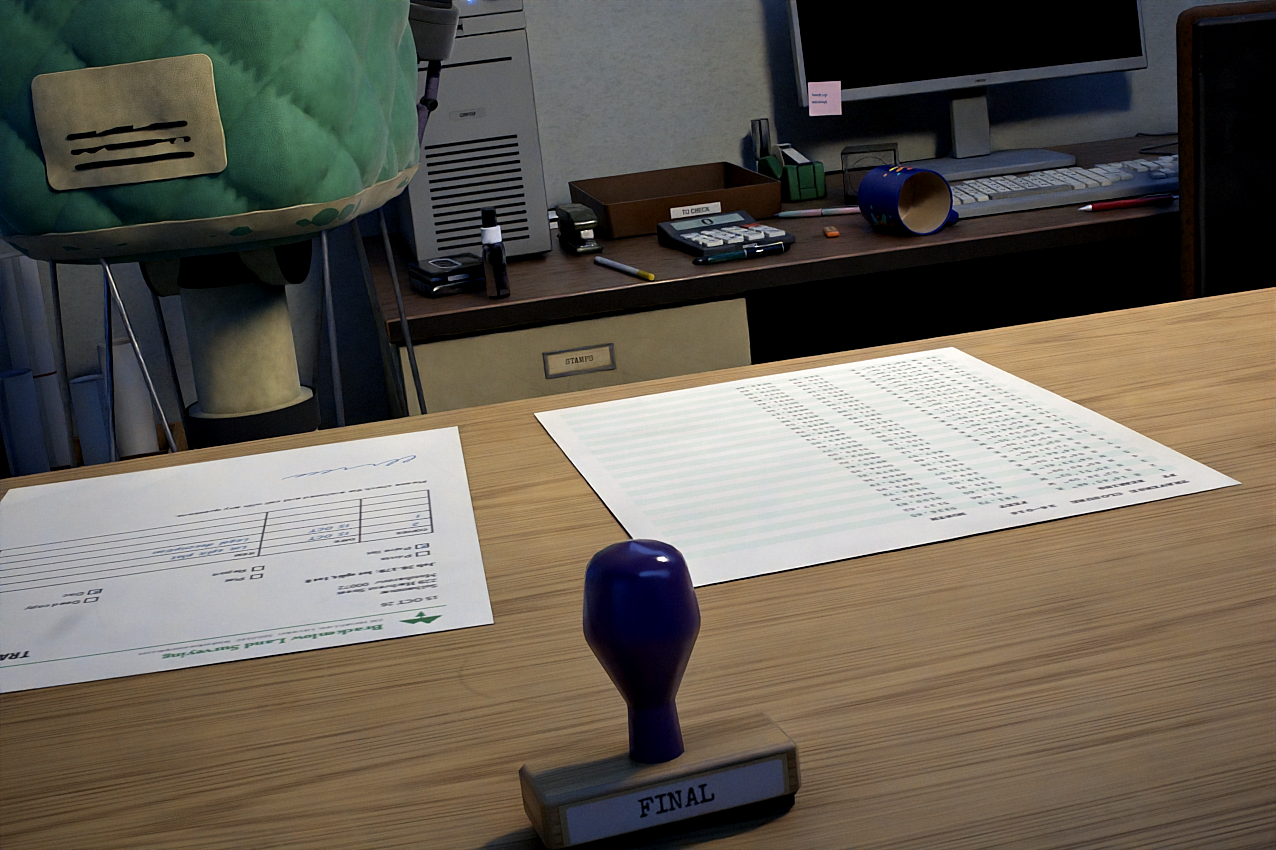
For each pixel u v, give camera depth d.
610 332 2.153
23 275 2.604
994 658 0.526
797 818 0.443
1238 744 0.452
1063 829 0.421
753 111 2.911
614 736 0.503
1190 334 0.891
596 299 2.125
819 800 0.451
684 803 0.438
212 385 1.667
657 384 0.911
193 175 1.490
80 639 0.626
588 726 0.512
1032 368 0.859
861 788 0.455
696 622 0.434
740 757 0.441
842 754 0.475
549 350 2.144
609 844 0.437
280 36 1.457
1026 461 0.710
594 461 0.782
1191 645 0.517
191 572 0.688
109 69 1.469
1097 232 2.227
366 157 1.551
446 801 0.474
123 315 1.551
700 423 0.826
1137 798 0.431
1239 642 0.515
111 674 0.590
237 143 1.474
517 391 2.147
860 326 2.915
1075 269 2.965
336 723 0.532
